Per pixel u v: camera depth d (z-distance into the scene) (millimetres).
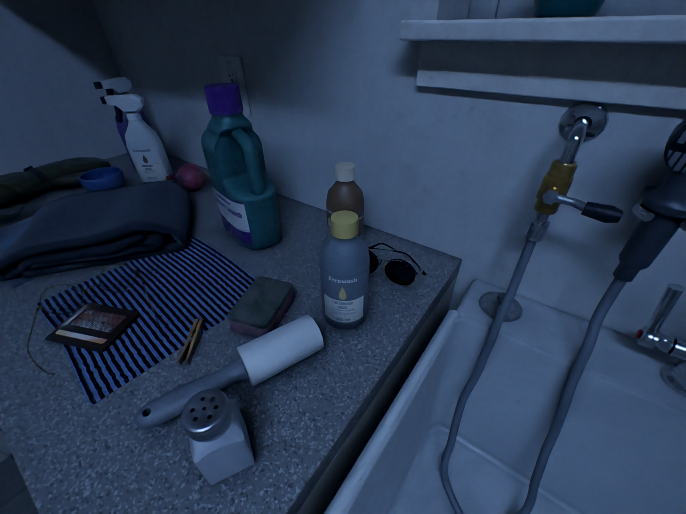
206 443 274
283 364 385
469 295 561
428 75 466
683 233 391
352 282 403
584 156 413
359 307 438
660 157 370
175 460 328
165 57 845
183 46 780
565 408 454
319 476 338
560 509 560
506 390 531
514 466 600
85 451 336
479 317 519
